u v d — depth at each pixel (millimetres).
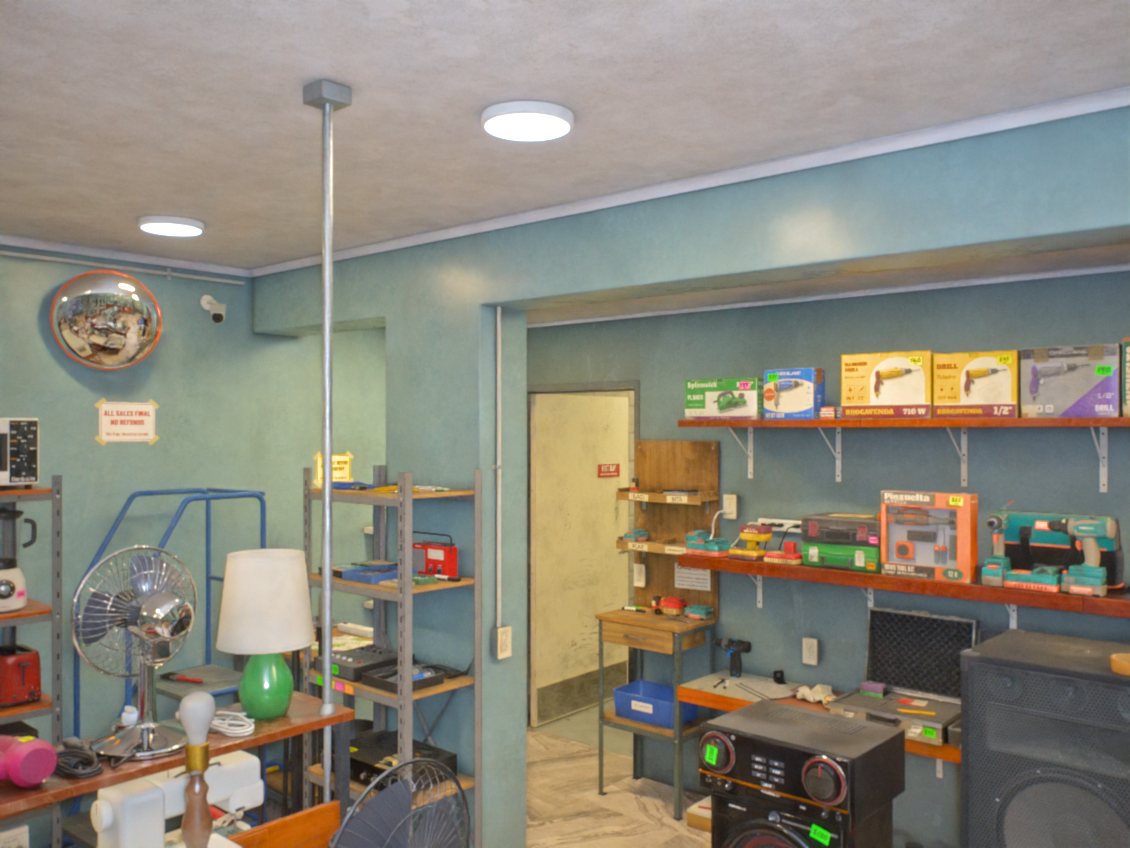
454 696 3662
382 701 3356
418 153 2659
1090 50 1934
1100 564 3394
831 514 4058
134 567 1911
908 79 2095
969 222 2396
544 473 5876
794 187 2715
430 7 1738
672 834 4292
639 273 3076
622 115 2336
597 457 6293
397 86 2139
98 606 1883
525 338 3754
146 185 3010
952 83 2119
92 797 4057
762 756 2358
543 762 5218
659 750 4923
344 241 3909
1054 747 1923
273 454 4708
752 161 2738
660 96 2203
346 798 2147
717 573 4676
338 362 4996
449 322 3679
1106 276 3570
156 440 4263
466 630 3619
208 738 1966
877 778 2324
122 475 4152
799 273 2844
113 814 2070
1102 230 2226
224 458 4512
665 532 4881
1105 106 2185
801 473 4394
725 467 4662
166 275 4299
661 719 4557
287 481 4768
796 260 2710
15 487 3561
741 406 4176
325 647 2133
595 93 2183
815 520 3960
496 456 3633
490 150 2630
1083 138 2224
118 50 1936
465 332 3619
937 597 3984
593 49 1930
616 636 4675
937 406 3613
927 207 2466
